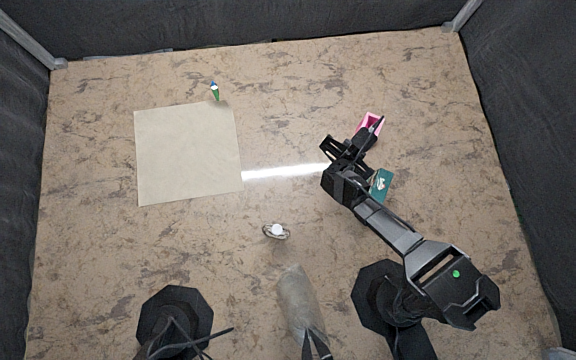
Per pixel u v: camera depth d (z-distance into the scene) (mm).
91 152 970
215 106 1006
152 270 877
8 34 875
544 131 815
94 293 860
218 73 1047
